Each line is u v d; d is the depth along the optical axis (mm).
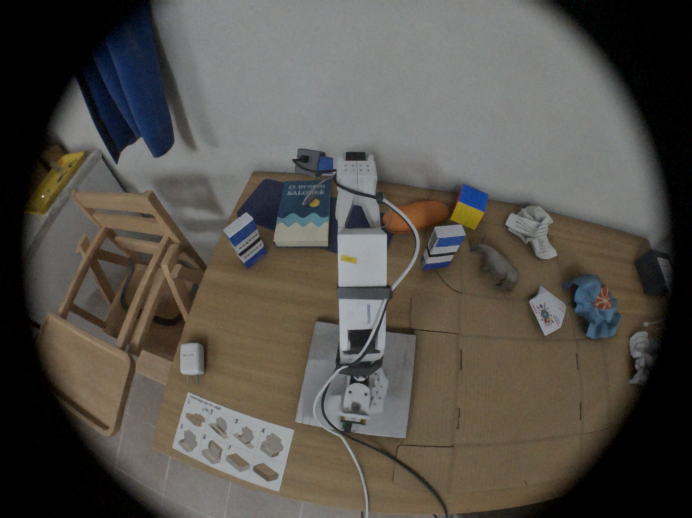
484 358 435
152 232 596
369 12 345
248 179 730
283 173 684
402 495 320
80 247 571
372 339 288
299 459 353
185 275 578
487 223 598
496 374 418
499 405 388
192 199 839
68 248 599
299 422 374
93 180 666
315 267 539
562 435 342
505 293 503
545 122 437
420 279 525
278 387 417
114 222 588
